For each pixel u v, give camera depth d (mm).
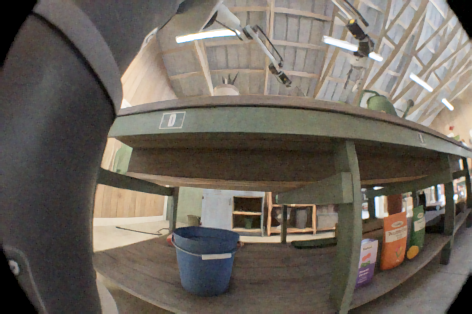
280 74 964
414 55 1188
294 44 2113
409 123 356
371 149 632
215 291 370
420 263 199
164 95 2747
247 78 2875
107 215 1363
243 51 2374
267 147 716
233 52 2399
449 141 307
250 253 872
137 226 1775
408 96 2214
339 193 350
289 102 396
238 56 2479
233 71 2716
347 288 239
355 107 384
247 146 717
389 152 642
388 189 896
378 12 1028
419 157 654
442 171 338
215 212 2297
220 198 2368
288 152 743
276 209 2424
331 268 524
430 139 334
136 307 317
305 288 397
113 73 53
